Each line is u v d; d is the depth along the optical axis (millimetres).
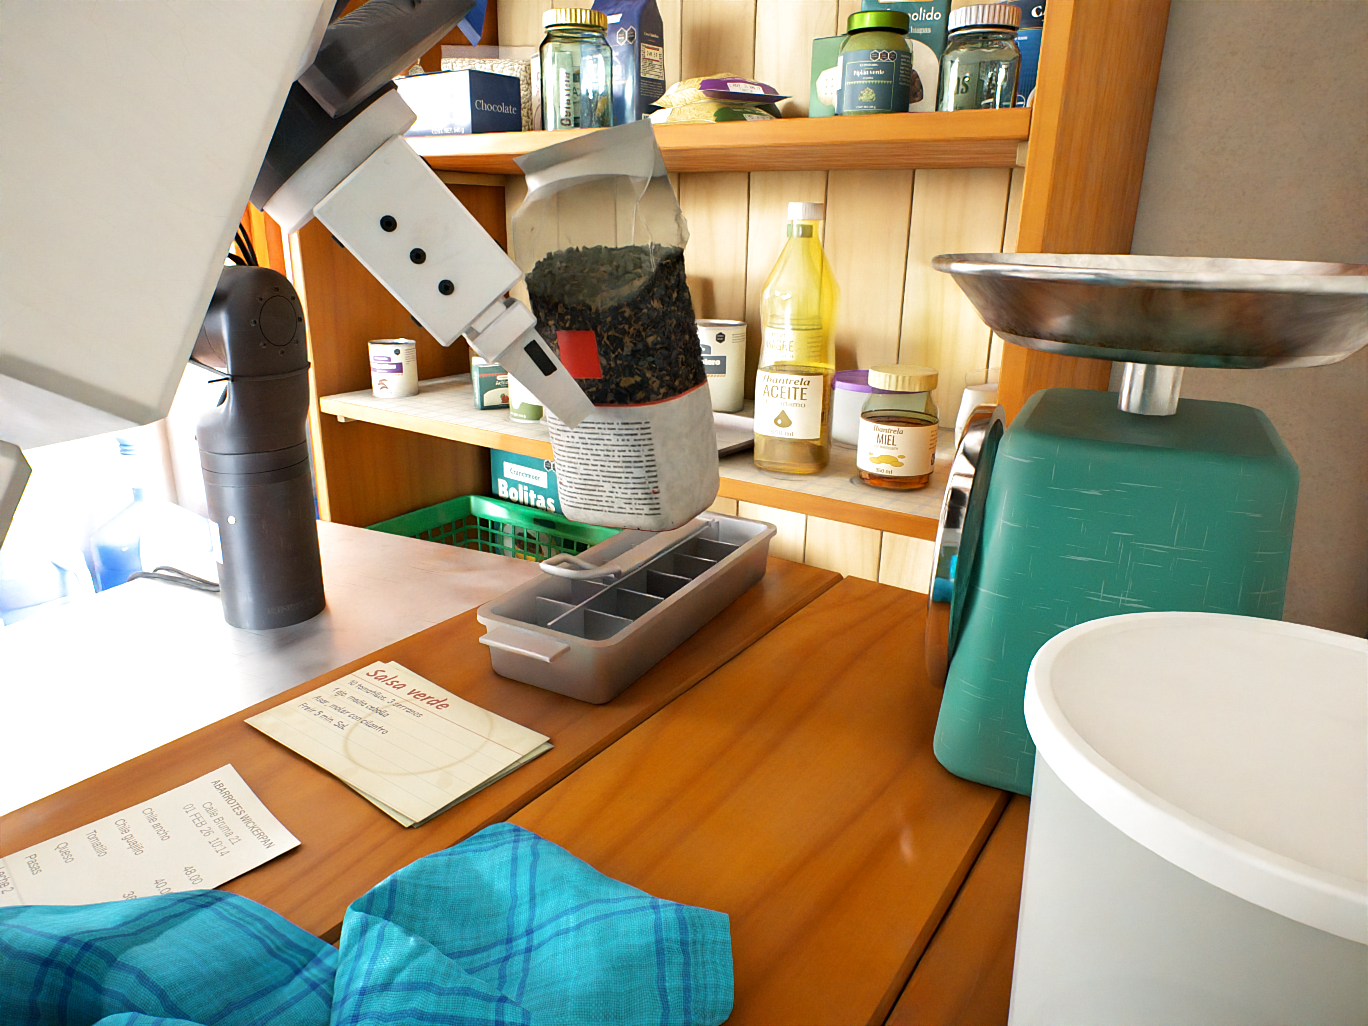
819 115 1074
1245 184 961
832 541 1319
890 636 534
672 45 1267
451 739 416
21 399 78
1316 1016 281
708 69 1245
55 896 319
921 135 735
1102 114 780
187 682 752
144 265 78
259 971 278
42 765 636
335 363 1307
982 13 740
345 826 359
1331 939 312
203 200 81
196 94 81
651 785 389
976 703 383
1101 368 1005
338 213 326
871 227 1171
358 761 398
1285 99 924
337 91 291
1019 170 1054
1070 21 653
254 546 823
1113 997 287
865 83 840
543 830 359
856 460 1006
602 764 403
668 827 362
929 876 338
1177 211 1002
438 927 299
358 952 270
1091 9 685
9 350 70
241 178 84
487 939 294
